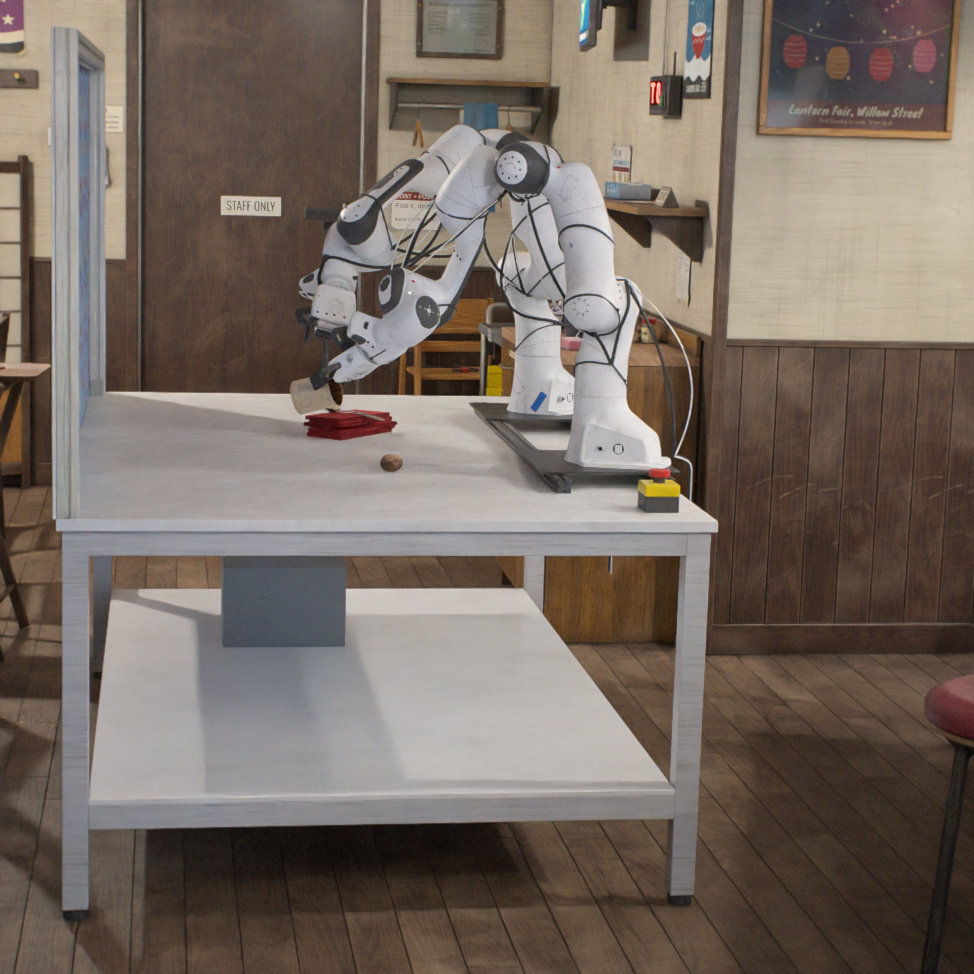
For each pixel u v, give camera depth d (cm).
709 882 436.9
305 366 887.1
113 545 395.1
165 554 396.8
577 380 451.3
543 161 444.4
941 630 634.8
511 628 548.6
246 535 398.4
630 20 719.0
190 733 447.1
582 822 471.9
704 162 625.3
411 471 457.4
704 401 623.5
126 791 407.8
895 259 614.4
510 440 496.7
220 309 878.1
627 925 412.0
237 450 478.7
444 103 848.3
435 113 871.4
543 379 525.2
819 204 608.5
